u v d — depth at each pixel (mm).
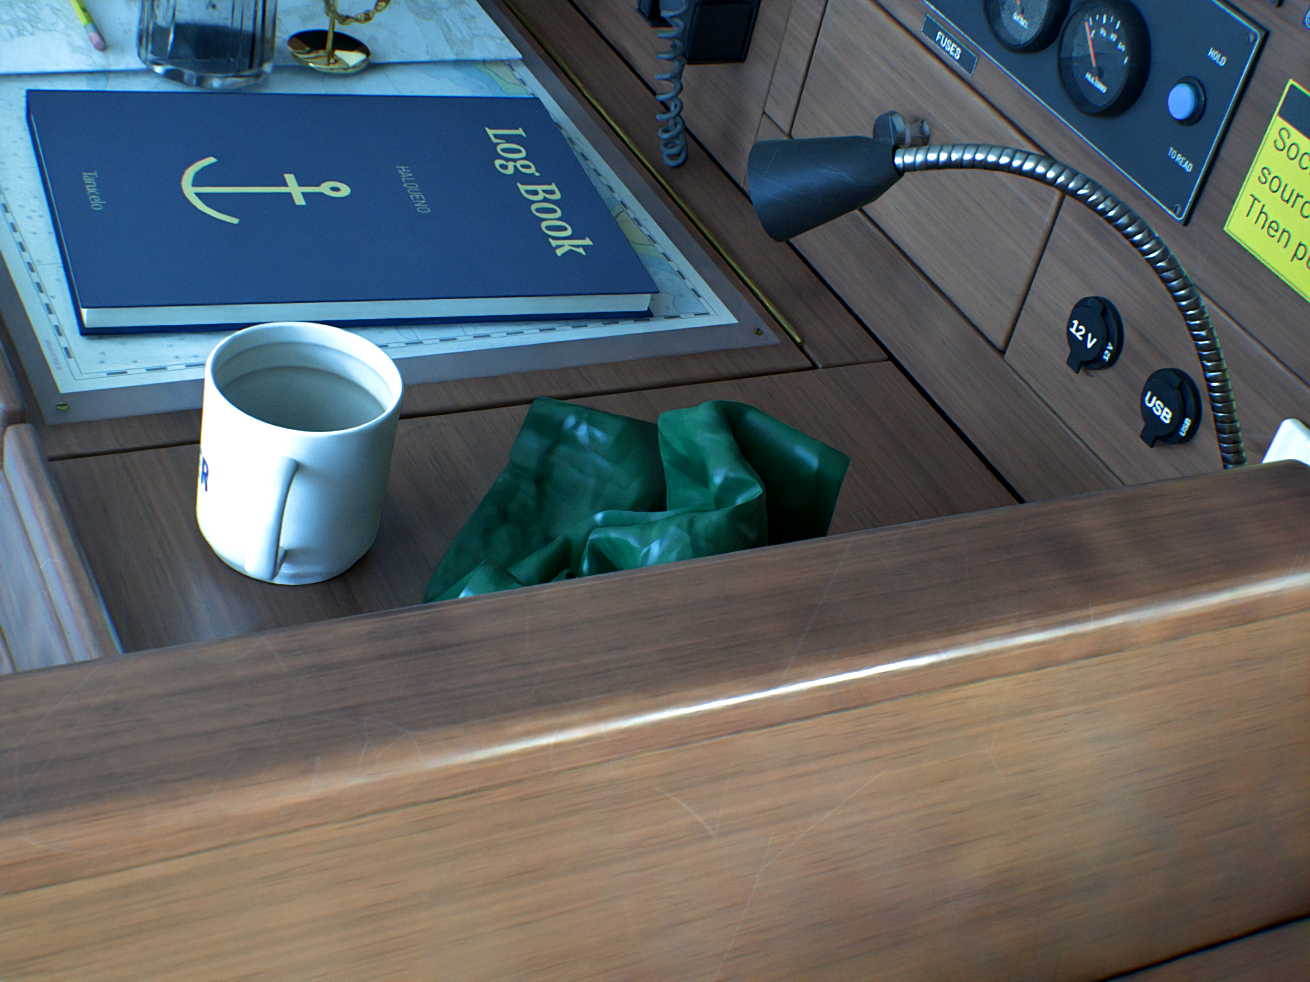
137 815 427
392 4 1323
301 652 473
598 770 509
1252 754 673
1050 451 1005
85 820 422
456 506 930
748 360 1081
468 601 500
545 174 1152
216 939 482
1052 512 584
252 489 825
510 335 1051
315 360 877
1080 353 962
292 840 472
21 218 1042
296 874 480
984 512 578
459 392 1002
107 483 891
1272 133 849
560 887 535
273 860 473
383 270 1036
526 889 529
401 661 478
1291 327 854
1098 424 971
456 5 1342
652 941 574
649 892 557
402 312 1030
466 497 937
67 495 879
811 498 862
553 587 511
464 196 1113
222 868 466
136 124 1100
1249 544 593
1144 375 938
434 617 493
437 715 466
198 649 467
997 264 1023
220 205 1052
